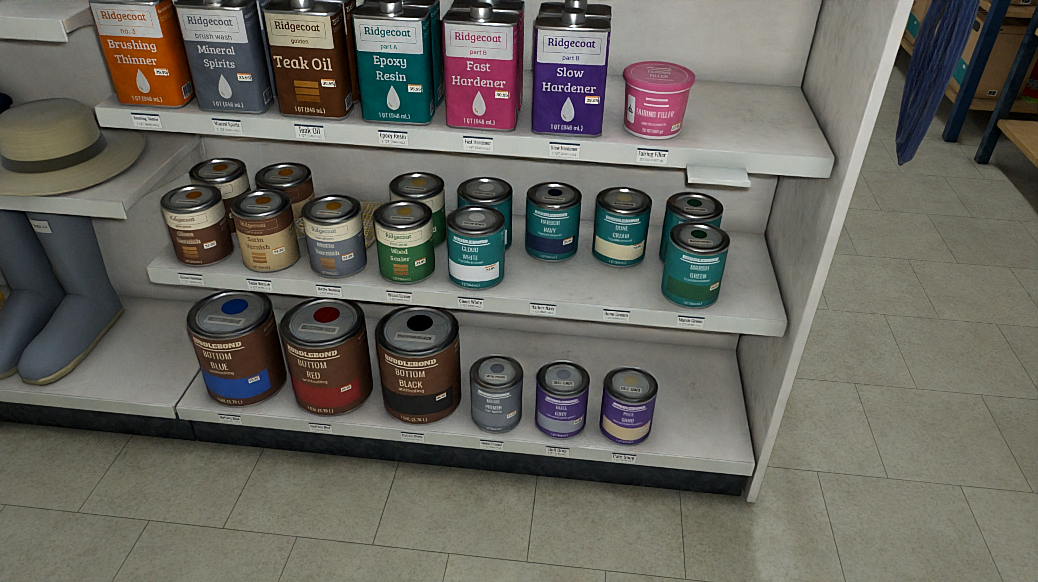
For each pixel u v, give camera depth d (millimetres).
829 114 1228
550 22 1130
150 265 1442
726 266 1489
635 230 1430
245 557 1460
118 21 1171
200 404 1593
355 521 1533
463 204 1446
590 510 1570
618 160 1200
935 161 2943
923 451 1725
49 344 1638
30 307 1713
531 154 1211
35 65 1548
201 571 1434
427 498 1584
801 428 1774
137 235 1776
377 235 1379
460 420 1575
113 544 1476
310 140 1238
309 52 1167
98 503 1553
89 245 1679
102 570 1430
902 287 2249
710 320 1364
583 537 1516
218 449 1677
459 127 1213
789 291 1377
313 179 1636
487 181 1495
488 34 1121
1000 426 1796
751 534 1532
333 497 1580
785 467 1677
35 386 1624
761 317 1360
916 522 1566
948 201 2685
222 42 1173
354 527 1522
